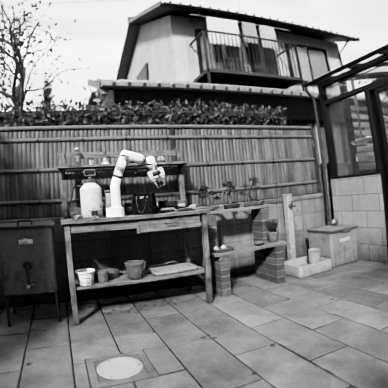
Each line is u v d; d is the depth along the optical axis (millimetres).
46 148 3156
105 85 5305
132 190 3378
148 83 5840
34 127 3129
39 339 2065
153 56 9748
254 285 3124
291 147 4108
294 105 7363
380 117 3259
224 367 1595
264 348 1761
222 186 3387
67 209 2936
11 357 1775
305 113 7443
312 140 4241
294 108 7349
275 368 1517
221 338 1976
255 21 8756
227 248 2982
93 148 3314
